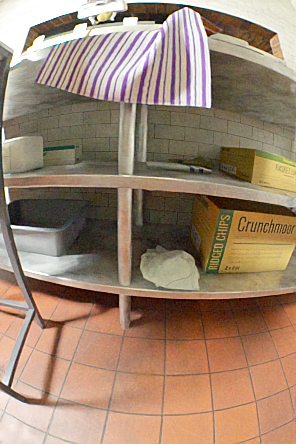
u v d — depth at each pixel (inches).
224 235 22.10
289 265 25.15
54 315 26.78
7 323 22.49
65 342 22.20
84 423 10.74
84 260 26.37
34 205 36.98
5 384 9.54
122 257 20.39
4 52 8.17
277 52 22.39
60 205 36.69
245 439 6.42
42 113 34.08
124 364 20.03
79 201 36.30
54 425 9.34
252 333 23.40
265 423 7.59
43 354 19.28
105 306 30.36
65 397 13.78
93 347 22.22
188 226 39.69
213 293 20.88
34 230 23.16
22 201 36.91
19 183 17.67
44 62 11.08
